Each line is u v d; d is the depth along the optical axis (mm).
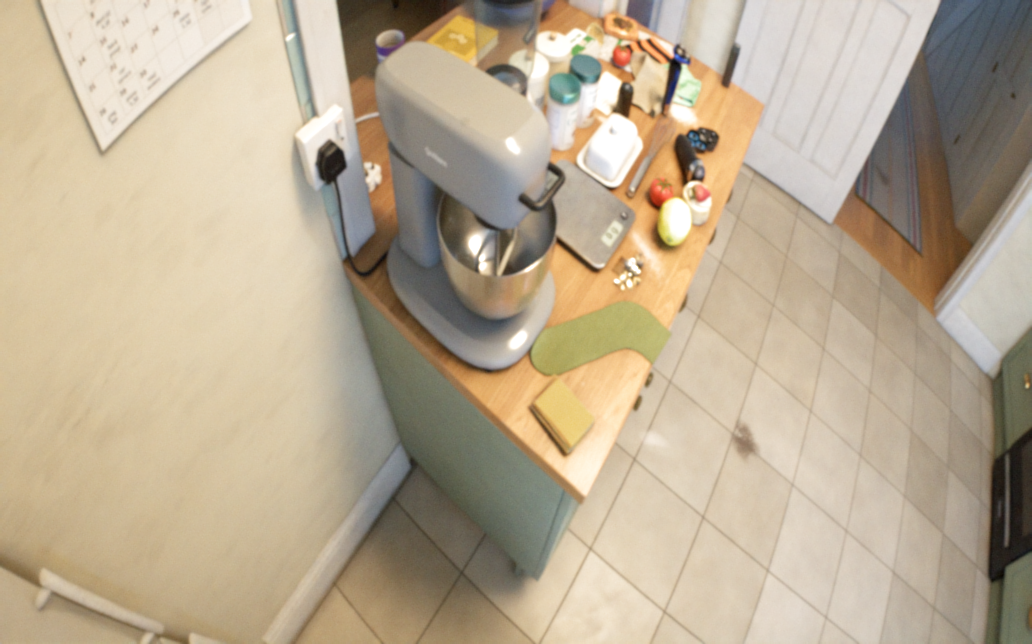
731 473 1731
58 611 407
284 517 1058
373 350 1098
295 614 1260
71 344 412
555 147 1108
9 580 318
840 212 2564
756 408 1875
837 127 2155
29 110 271
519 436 774
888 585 1506
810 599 1493
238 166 594
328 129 688
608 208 1011
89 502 493
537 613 1449
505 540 1295
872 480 1737
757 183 2573
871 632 1416
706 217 1035
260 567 1029
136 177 442
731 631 1442
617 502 1652
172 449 649
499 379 819
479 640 1391
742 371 1956
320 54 628
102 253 426
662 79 1266
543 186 672
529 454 785
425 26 3048
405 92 624
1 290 291
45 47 265
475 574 1492
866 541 1602
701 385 1907
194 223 557
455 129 595
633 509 1643
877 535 1614
